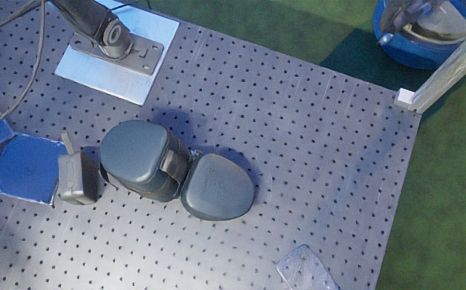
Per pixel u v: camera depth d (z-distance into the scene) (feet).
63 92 3.170
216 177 2.750
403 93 3.075
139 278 2.821
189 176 2.786
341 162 3.031
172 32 3.267
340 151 3.052
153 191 2.619
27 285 2.809
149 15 3.305
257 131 3.091
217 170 2.763
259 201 2.957
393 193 2.972
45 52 3.257
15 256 2.858
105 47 3.019
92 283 2.812
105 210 2.939
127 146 2.606
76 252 2.865
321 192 2.974
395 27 4.822
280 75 3.208
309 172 3.011
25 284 2.810
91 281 2.853
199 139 3.075
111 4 3.331
